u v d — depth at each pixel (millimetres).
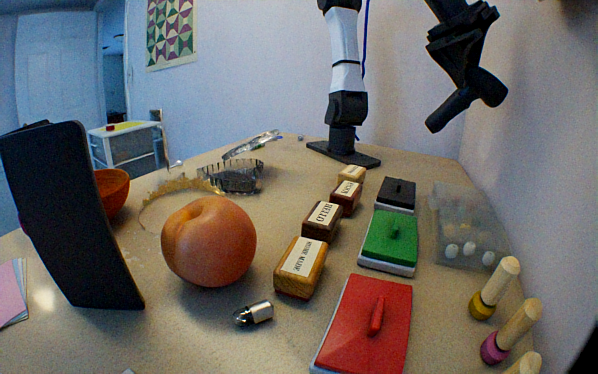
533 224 130
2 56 861
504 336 58
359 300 138
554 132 105
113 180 298
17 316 75
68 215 103
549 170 114
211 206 161
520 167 186
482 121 354
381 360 88
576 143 64
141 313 138
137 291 135
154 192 323
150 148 1275
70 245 108
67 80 1519
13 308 79
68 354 76
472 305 111
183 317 142
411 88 557
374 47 578
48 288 126
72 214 104
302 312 152
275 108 821
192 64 983
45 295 117
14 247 154
